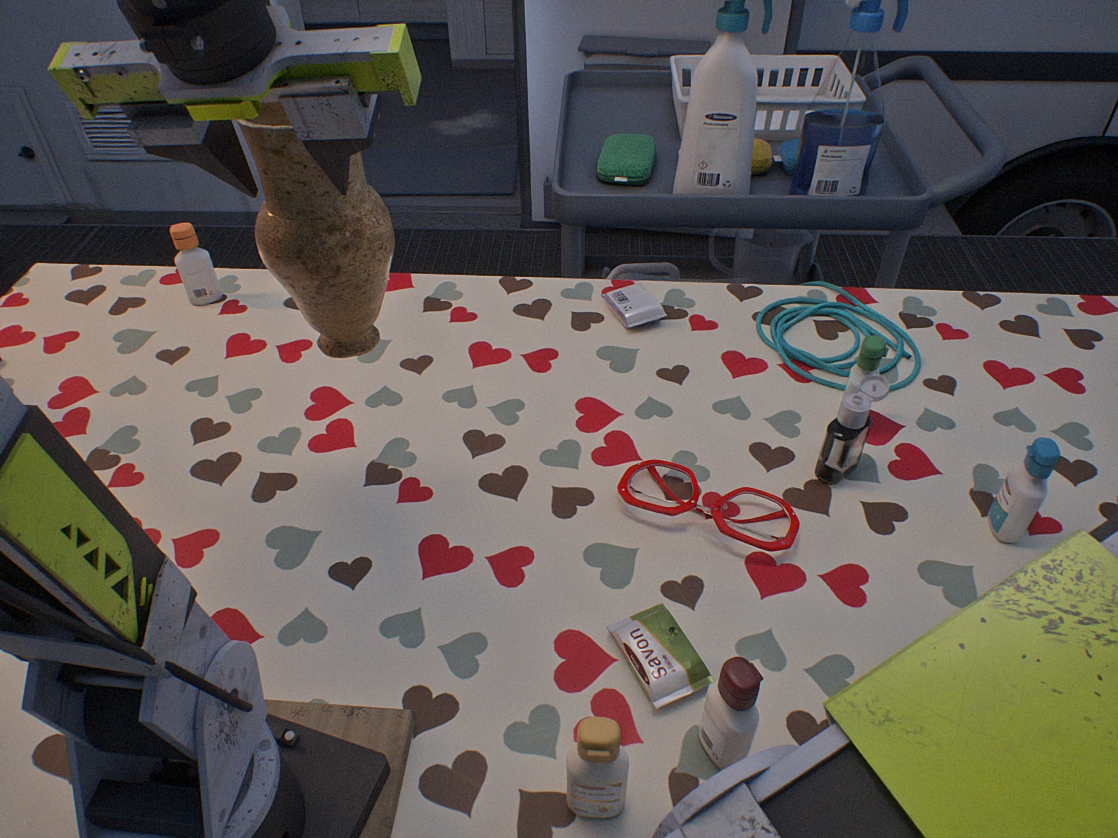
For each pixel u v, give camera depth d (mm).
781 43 2155
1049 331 848
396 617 605
